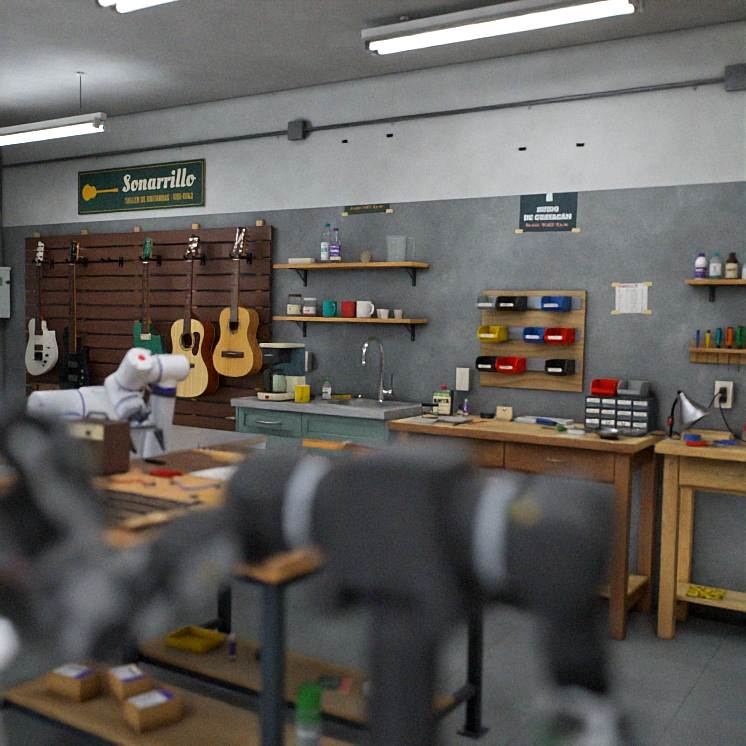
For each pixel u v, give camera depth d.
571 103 4.290
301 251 5.204
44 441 0.681
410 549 0.805
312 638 3.734
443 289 4.712
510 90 4.456
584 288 4.299
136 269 5.896
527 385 4.462
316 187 5.124
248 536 0.876
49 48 4.466
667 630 3.806
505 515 0.783
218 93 5.315
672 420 3.892
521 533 0.762
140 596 0.827
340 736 2.869
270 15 3.912
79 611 0.748
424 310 4.780
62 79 5.060
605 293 4.244
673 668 3.483
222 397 5.538
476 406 4.639
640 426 4.037
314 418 4.636
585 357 4.312
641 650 3.667
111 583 0.761
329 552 0.842
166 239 5.735
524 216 4.447
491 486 0.813
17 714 2.982
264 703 1.893
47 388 6.331
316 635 3.770
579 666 0.816
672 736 2.911
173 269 5.714
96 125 4.802
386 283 4.900
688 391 4.058
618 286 4.208
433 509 0.794
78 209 6.215
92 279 6.132
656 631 3.895
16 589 4.315
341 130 5.013
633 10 3.410
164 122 5.748
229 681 2.871
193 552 0.834
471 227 4.607
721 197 3.944
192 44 4.355
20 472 0.670
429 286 4.756
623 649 3.675
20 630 3.764
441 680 0.892
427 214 4.743
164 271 5.758
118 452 2.804
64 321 6.310
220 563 0.862
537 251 4.419
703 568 4.059
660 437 4.022
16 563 0.696
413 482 0.800
